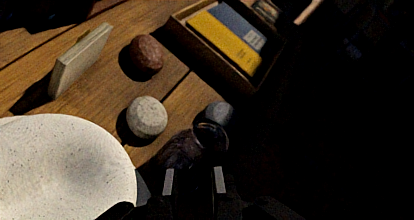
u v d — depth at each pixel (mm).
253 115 687
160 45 658
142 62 557
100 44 495
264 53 849
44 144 274
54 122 289
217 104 590
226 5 907
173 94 592
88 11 564
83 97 480
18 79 430
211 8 843
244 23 896
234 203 166
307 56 3163
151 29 675
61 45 514
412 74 2532
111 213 159
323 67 2878
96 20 599
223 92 677
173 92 596
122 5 672
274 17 1079
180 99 595
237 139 614
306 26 3387
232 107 609
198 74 668
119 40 600
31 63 459
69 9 576
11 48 451
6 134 255
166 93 586
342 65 3453
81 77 500
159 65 575
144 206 175
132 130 478
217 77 692
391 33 1427
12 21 481
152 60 564
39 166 268
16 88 420
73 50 419
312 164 2089
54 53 496
